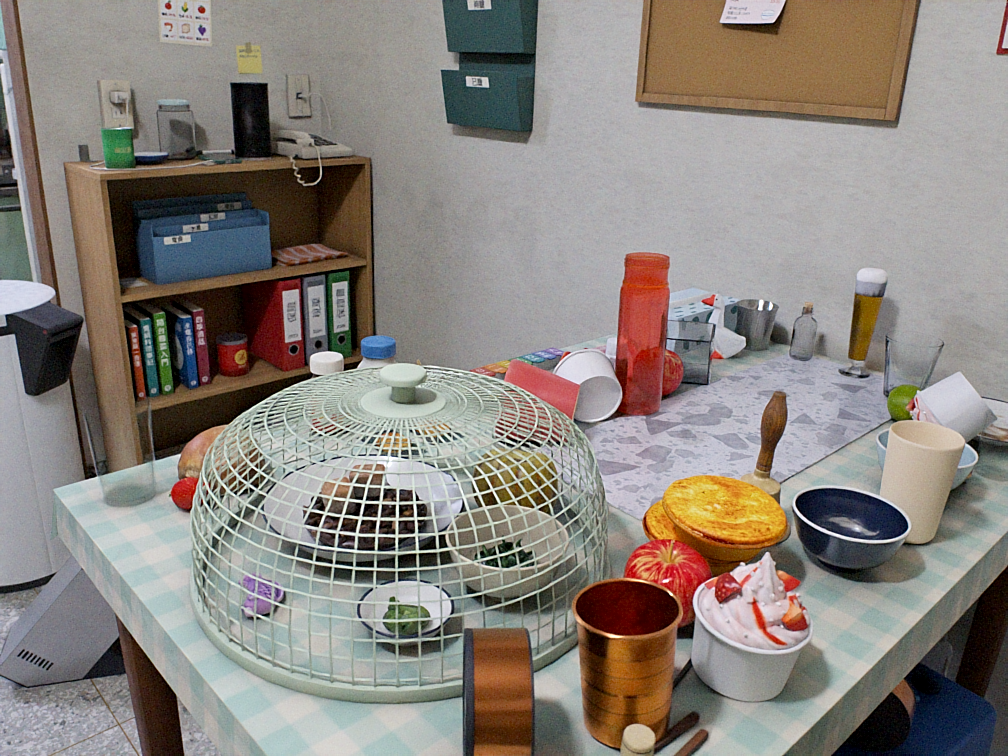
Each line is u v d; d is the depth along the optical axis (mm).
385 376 747
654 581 712
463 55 2042
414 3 2142
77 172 2034
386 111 2330
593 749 605
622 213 1791
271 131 2490
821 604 782
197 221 2234
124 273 2251
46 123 2073
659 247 1738
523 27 1823
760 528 763
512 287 2102
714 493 816
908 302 1381
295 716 626
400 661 635
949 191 1295
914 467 852
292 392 814
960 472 945
